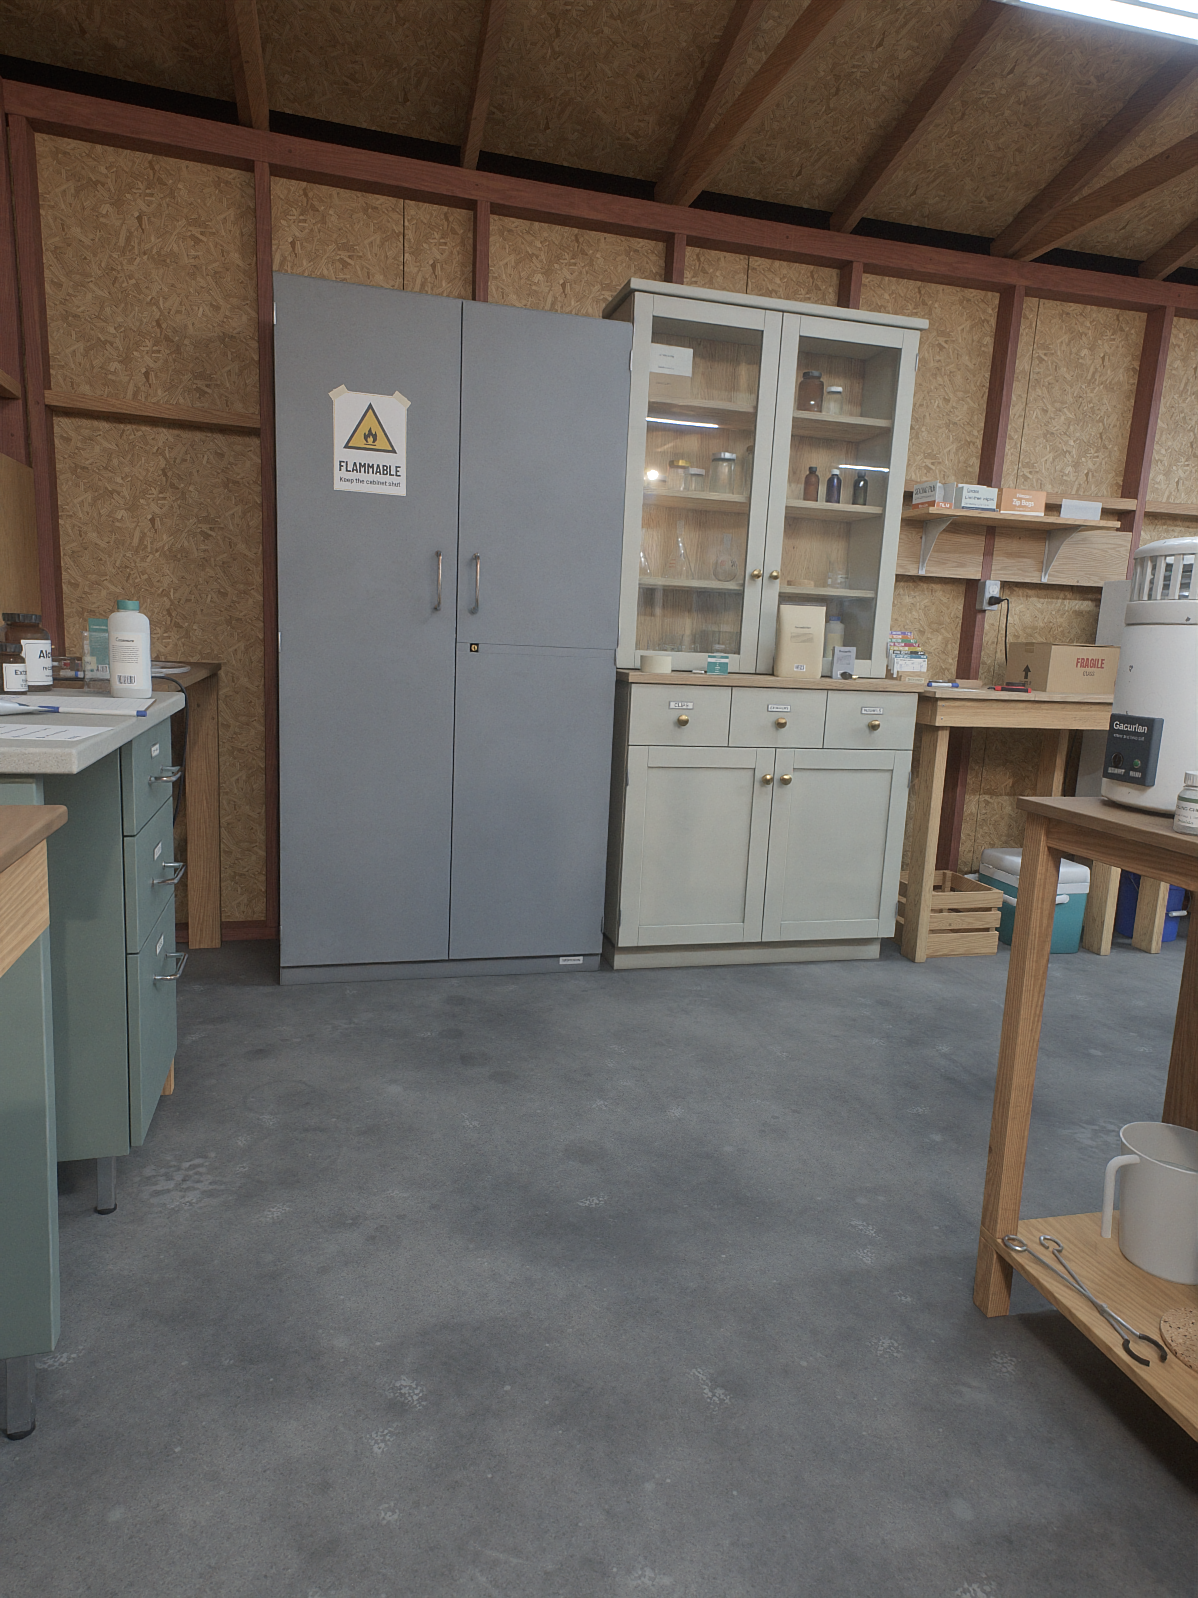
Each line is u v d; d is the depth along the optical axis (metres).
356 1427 1.300
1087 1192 1.950
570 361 2.701
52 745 1.147
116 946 1.640
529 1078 2.303
